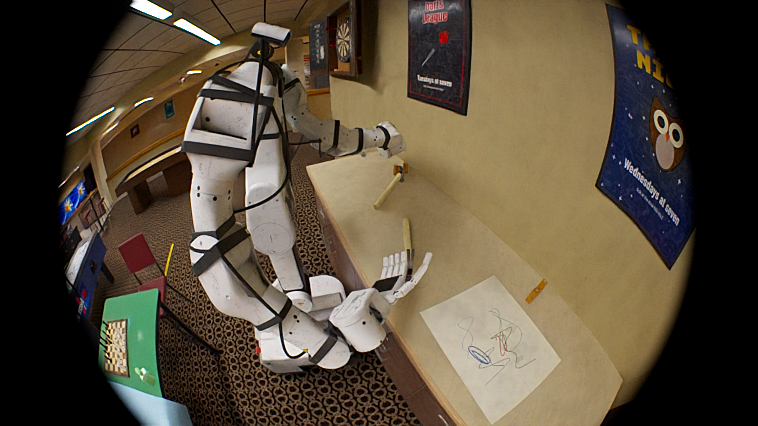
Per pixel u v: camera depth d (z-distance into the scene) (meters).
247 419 0.709
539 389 0.321
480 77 0.672
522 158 0.637
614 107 0.246
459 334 0.525
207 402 0.688
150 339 0.436
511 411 0.296
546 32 0.339
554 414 0.216
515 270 0.688
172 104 6.182
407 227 0.832
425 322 0.567
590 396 0.182
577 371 0.304
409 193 1.084
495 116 0.685
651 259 0.181
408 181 1.175
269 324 0.338
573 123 0.414
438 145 1.038
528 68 0.477
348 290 1.311
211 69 5.597
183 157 2.517
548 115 0.487
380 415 0.891
